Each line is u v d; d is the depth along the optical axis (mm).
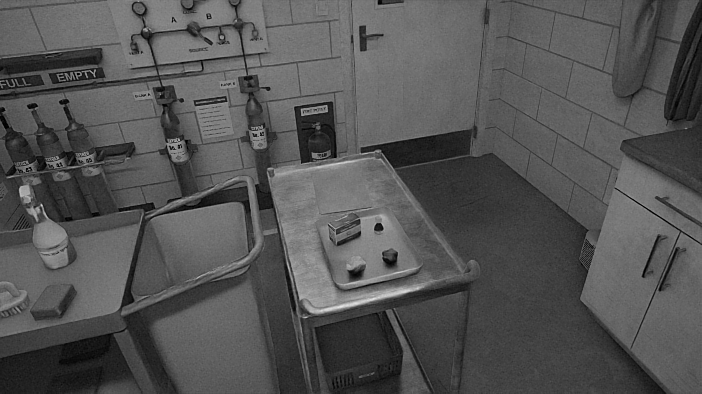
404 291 987
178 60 2573
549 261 2422
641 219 1626
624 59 1976
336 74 2884
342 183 1571
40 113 2550
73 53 2371
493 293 2243
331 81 2899
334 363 1759
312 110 2937
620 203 1708
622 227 1720
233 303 1161
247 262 1064
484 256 2486
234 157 2991
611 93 2284
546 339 1987
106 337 1441
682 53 1749
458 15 2900
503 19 2990
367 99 3033
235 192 3032
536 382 1810
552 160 2838
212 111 2793
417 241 1275
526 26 2846
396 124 3188
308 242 1298
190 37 2529
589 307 1989
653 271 1616
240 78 2726
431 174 3298
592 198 2552
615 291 1817
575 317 2084
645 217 1607
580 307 2134
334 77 2891
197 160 2935
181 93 2695
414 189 3131
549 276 2324
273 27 2643
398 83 3032
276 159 3078
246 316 1195
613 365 1857
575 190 2678
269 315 2198
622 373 1824
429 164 3431
